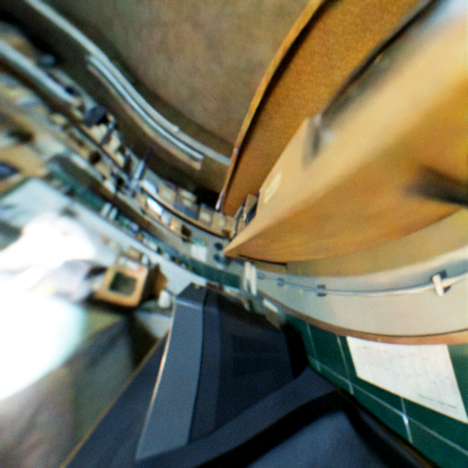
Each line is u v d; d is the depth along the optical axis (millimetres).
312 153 147
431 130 77
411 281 212
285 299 393
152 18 359
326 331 193
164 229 666
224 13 689
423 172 103
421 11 129
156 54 579
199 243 1070
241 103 1113
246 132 416
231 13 707
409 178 105
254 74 1000
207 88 959
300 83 365
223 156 1194
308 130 219
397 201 130
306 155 186
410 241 271
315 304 301
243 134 401
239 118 1192
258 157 497
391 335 121
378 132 65
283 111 403
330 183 78
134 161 657
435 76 55
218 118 1145
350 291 253
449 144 88
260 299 517
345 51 336
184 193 1236
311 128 226
